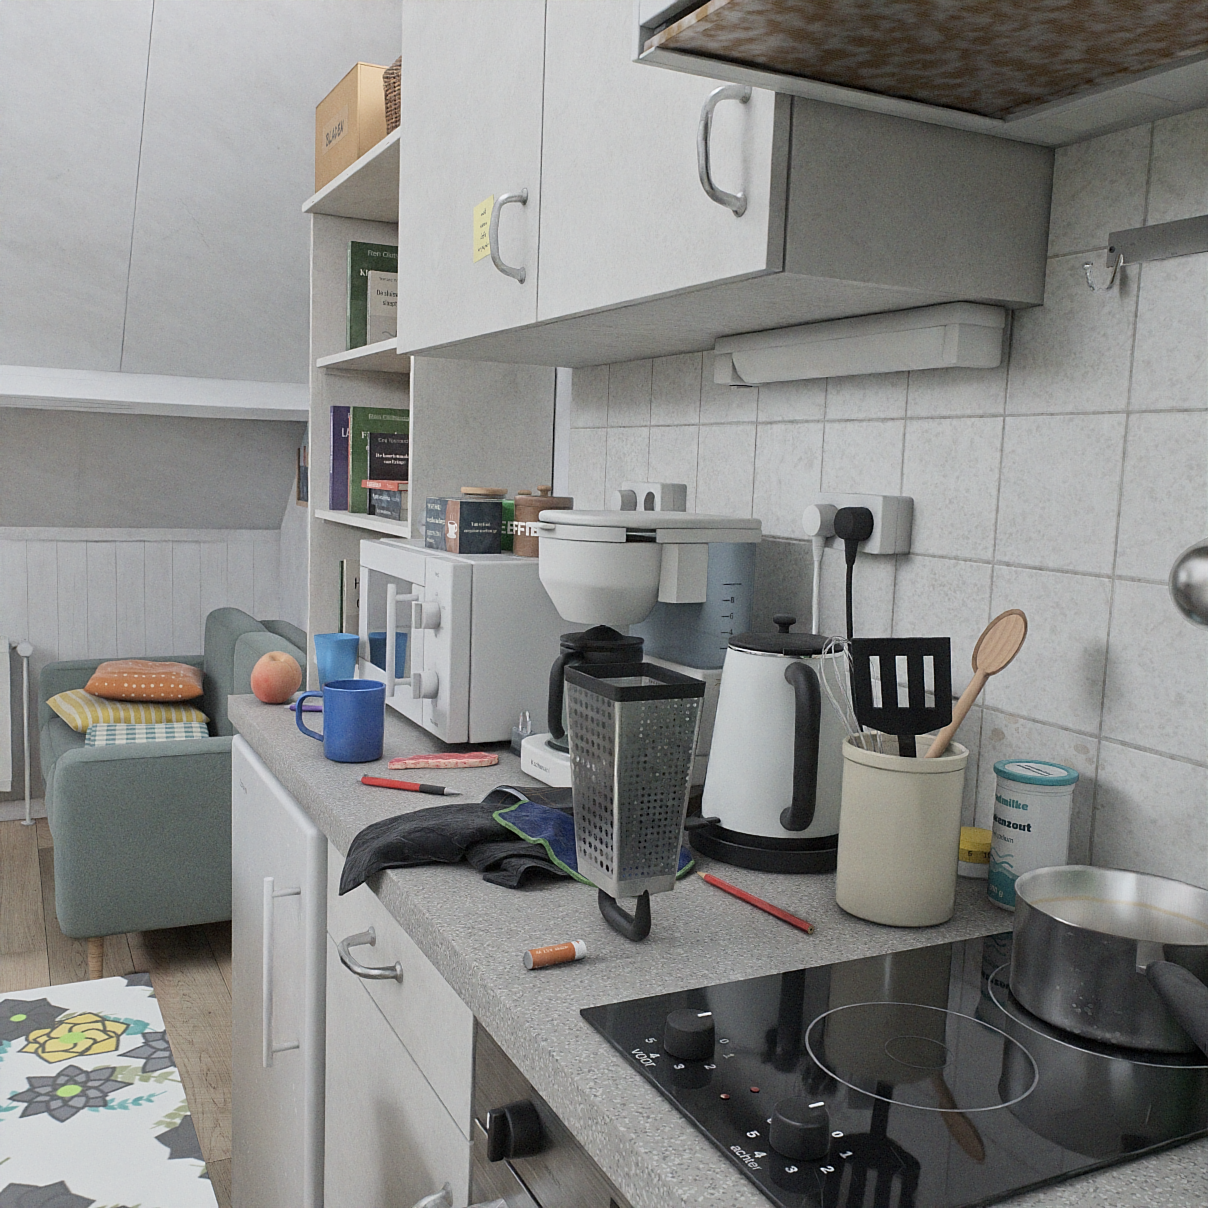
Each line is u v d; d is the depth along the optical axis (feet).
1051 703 3.851
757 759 3.906
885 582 4.566
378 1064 4.126
